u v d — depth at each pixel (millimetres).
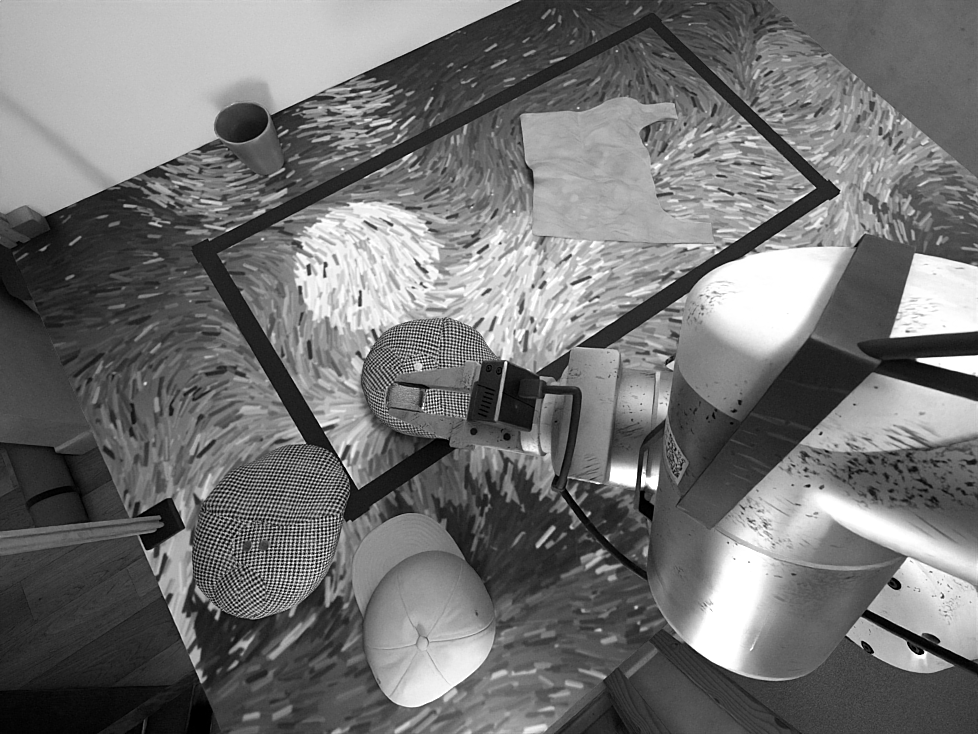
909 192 897
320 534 586
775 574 161
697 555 187
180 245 803
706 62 984
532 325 781
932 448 111
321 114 904
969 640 276
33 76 646
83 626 1279
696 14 1028
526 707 610
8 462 1405
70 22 622
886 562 147
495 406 252
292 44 812
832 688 1299
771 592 168
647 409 279
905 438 112
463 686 615
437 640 527
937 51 1247
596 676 624
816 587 157
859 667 1317
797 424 120
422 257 814
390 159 877
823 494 130
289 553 565
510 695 614
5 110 659
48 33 618
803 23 1471
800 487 134
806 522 140
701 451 160
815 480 129
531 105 931
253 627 628
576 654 632
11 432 1168
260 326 762
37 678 1239
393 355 651
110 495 1386
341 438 710
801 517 140
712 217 863
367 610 575
